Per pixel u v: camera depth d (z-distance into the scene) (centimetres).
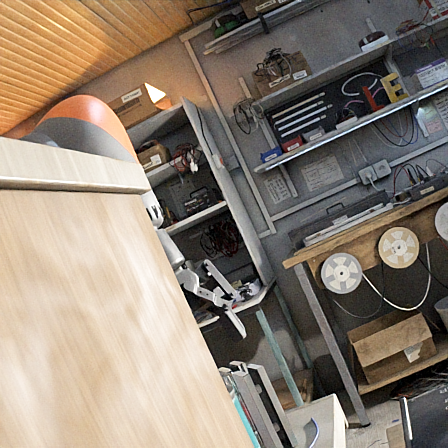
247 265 299.3
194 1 282.5
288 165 305.0
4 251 16.1
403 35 266.2
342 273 235.5
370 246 232.6
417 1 285.9
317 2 290.2
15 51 246.6
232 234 307.2
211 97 310.5
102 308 20.7
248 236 278.8
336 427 58.3
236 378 59.1
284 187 305.9
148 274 26.9
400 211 226.8
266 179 307.8
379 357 236.0
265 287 266.3
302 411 67.0
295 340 308.0
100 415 17.0
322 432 57.3
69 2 227.2
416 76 272.2
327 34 297.4
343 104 296.8
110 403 18.0
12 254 16.4
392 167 293.5
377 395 269.3
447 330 247.0
